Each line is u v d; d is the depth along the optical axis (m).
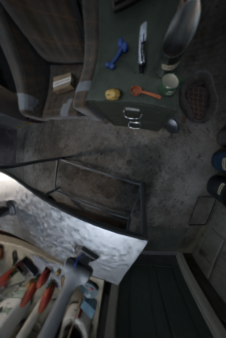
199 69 0.928
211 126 1.010
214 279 0.982
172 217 1.276
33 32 0.618
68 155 1.361
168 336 0.751
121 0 0.402
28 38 0.655
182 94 0.940
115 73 0.471
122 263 0.416
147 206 1.303
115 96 0.453
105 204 1.385
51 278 0.586
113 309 0.726
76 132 1.295
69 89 0.779
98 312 0.553
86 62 0.577
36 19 0.585
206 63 0.915
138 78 0.460
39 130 1.386
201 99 0.925
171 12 0.397
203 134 1.052
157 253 1.400
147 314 0.785
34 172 1.520
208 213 1.178
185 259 1.215
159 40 0.411
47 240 0.482
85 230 0.407
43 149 1.418
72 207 1.480
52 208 0.419
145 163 1.228
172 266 1.161
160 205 1.276
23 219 0.497
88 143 1.293
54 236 0.458
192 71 0.940
